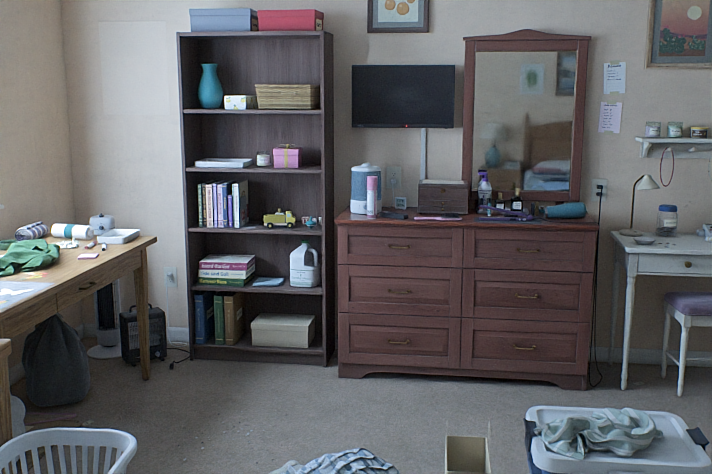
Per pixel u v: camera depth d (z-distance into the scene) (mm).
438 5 4094
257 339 4307
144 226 4562
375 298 3952
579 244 3761
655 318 4246
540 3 4021
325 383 4003
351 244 3921
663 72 4001
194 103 4244
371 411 3660
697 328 4224
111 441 2541
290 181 4359
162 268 4596
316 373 4142
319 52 4200
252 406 3716
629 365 4264
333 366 4246
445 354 3959
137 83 4403
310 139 4298
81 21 4381
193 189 4265
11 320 2784
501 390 3913
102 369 4198
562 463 2355
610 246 4206
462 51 4121
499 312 3871
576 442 2461
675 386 3967
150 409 3680
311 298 4473
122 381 4028
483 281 3861
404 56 4168
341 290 3965
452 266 3860
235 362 4306
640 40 3987
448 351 3956
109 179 4537
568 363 3872
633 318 4262
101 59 4406
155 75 4380
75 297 3239
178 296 4616
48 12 4253
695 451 2412
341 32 4190
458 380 4045
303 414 3626
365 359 4017
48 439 2551
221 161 4344
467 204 4011
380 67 4115
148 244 3865
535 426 2570
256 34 3940
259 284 4266
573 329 3835
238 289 4219
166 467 3122
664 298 4000
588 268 3768
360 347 4010
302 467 2749
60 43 4387
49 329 3697
